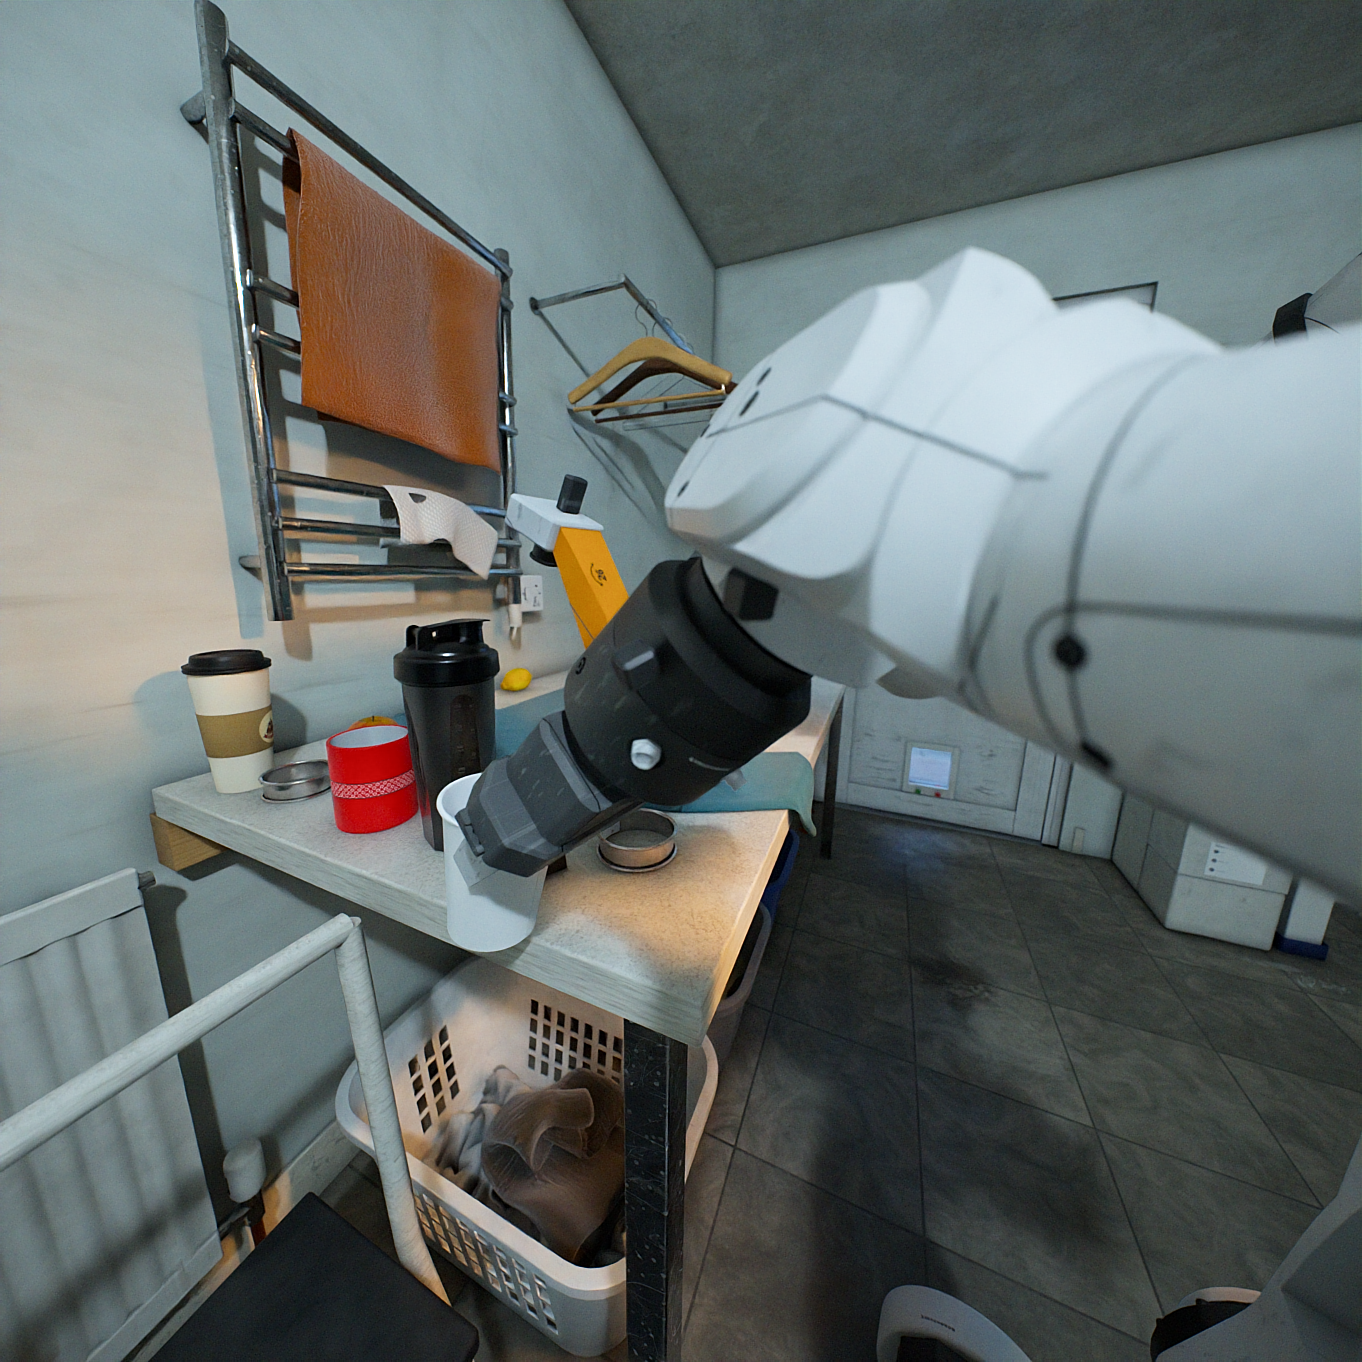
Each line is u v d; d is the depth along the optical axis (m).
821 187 1.700
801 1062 1.111
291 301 0.622
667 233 1.727
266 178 0.658
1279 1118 1.004
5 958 0.467
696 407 1.224
